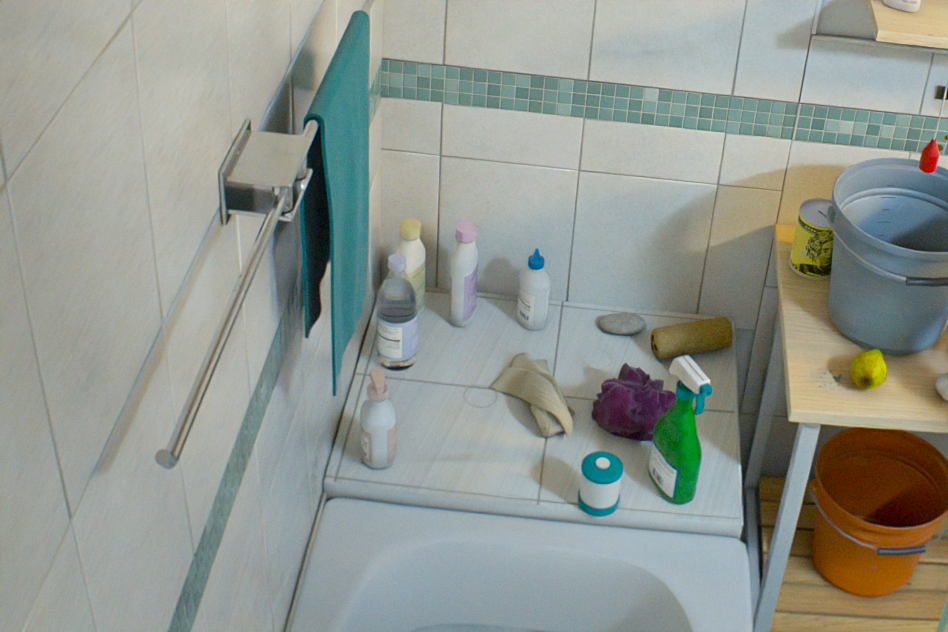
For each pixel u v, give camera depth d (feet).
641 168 8.213
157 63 3.853
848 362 7.318
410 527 6.993
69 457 3.350
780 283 7.867
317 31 6.016
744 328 8.797
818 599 8.337
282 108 5.492
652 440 7.335
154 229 3.958
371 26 7.381
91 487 3.528
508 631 7.190
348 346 7.600
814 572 8.531
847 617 8.231
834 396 7.067
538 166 8.215
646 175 8.236
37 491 3.135
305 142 4.895
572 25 7.759
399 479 7.176
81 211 3.344
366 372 7.871
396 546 6.868
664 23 7.753
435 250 8.507
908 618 8.295
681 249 8.497
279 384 5.868
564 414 7.539
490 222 8.403
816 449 9.316
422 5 7.699
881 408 7.023
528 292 8.255
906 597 8.419
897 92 7.966
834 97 7.981
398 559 6.842
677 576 6.938
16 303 2.961
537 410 7.566
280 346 5.833
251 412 5.384
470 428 7.589
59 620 3.302
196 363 4.520
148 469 4.040
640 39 7.801
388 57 7.856
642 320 8.471
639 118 8.048
